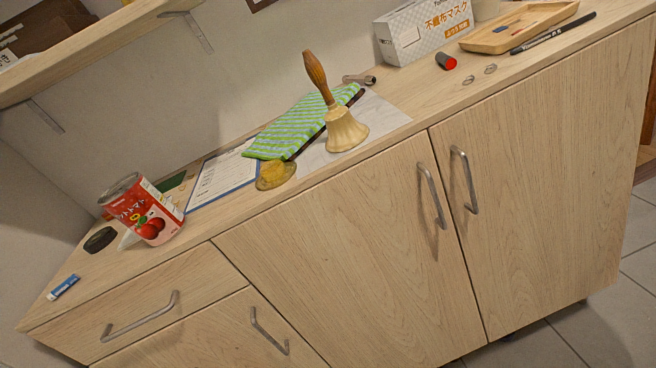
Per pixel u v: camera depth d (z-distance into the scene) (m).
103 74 0.673
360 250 0.580
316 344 0.697
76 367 0.613
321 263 0.576
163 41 0.666
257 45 0.709
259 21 0.686
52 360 0.581
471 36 0.608
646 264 0.986
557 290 0.803
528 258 0.706
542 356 0.916
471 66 0.546
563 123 0.533
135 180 0.469
